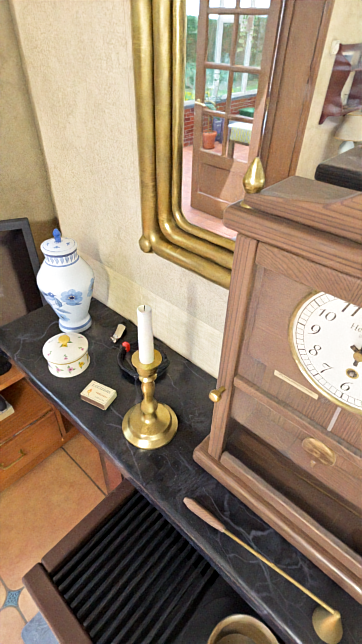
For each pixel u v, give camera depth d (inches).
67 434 68.41
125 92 22.17
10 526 59.66
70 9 22.17
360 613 17.92
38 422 61.24
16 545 57.59
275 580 18.79
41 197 63.25
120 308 35.11
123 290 33.17
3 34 49.55
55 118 28.10
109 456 24.23
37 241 66.37
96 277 35.51
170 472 23.01
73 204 32.08
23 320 34.19
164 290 28.77
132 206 26.67
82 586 33.03
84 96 24.78
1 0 47.94
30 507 61.95
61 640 27.25
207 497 21.87
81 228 33.05
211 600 29.36
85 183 29.37
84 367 29.46
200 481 22.61
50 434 64.81
